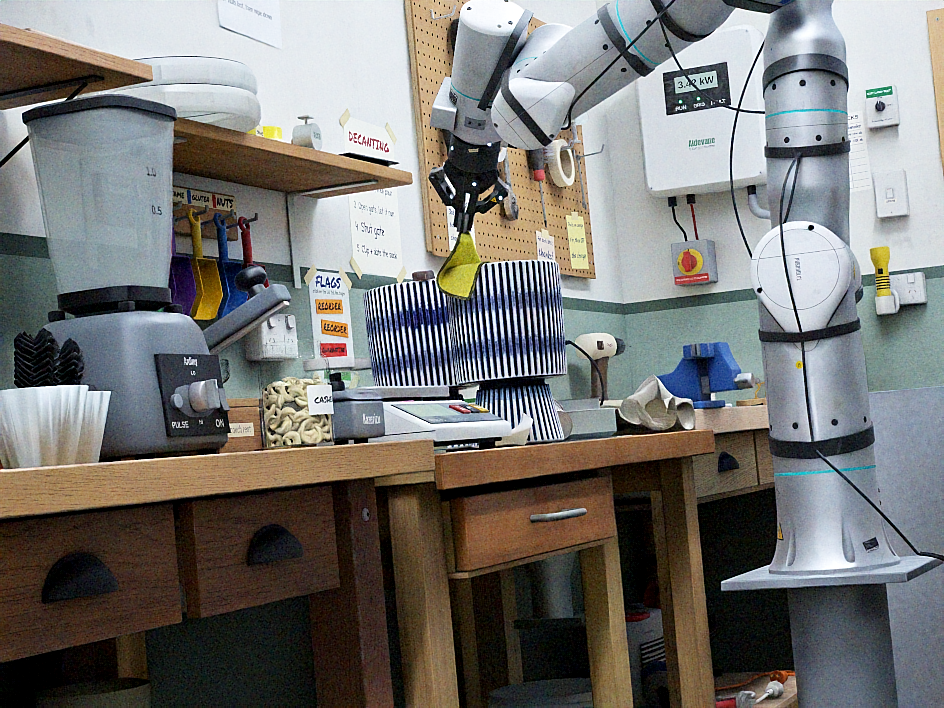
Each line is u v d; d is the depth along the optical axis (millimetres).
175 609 1762
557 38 2533
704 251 4608
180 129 2502
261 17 3138
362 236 3409
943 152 4425
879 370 4497
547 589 3207
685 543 3265
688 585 3262
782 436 2189
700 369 3491
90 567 1613
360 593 2143
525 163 4162
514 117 2442
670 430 3399
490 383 2780
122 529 1696
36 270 2488
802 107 2250
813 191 2248
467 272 2748
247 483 1792
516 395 2757
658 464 3301
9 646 1529
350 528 2143
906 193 4452
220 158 2745
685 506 3268
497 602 3577
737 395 4645
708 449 3286
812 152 2242
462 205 2733
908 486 3100
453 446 2937
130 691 2137
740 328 4644
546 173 4281
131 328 1940
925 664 3084
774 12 2305
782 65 2259
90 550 1647
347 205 3368
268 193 3101
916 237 4465
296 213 3185
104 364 1936
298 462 1890
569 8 4621
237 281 2240
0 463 1799
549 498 2580
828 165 2249
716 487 3658
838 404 2162
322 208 3276
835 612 2152
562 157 4346
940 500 3091
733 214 4655
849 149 2277
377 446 2060
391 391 2351
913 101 4472
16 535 1553
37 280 2487
